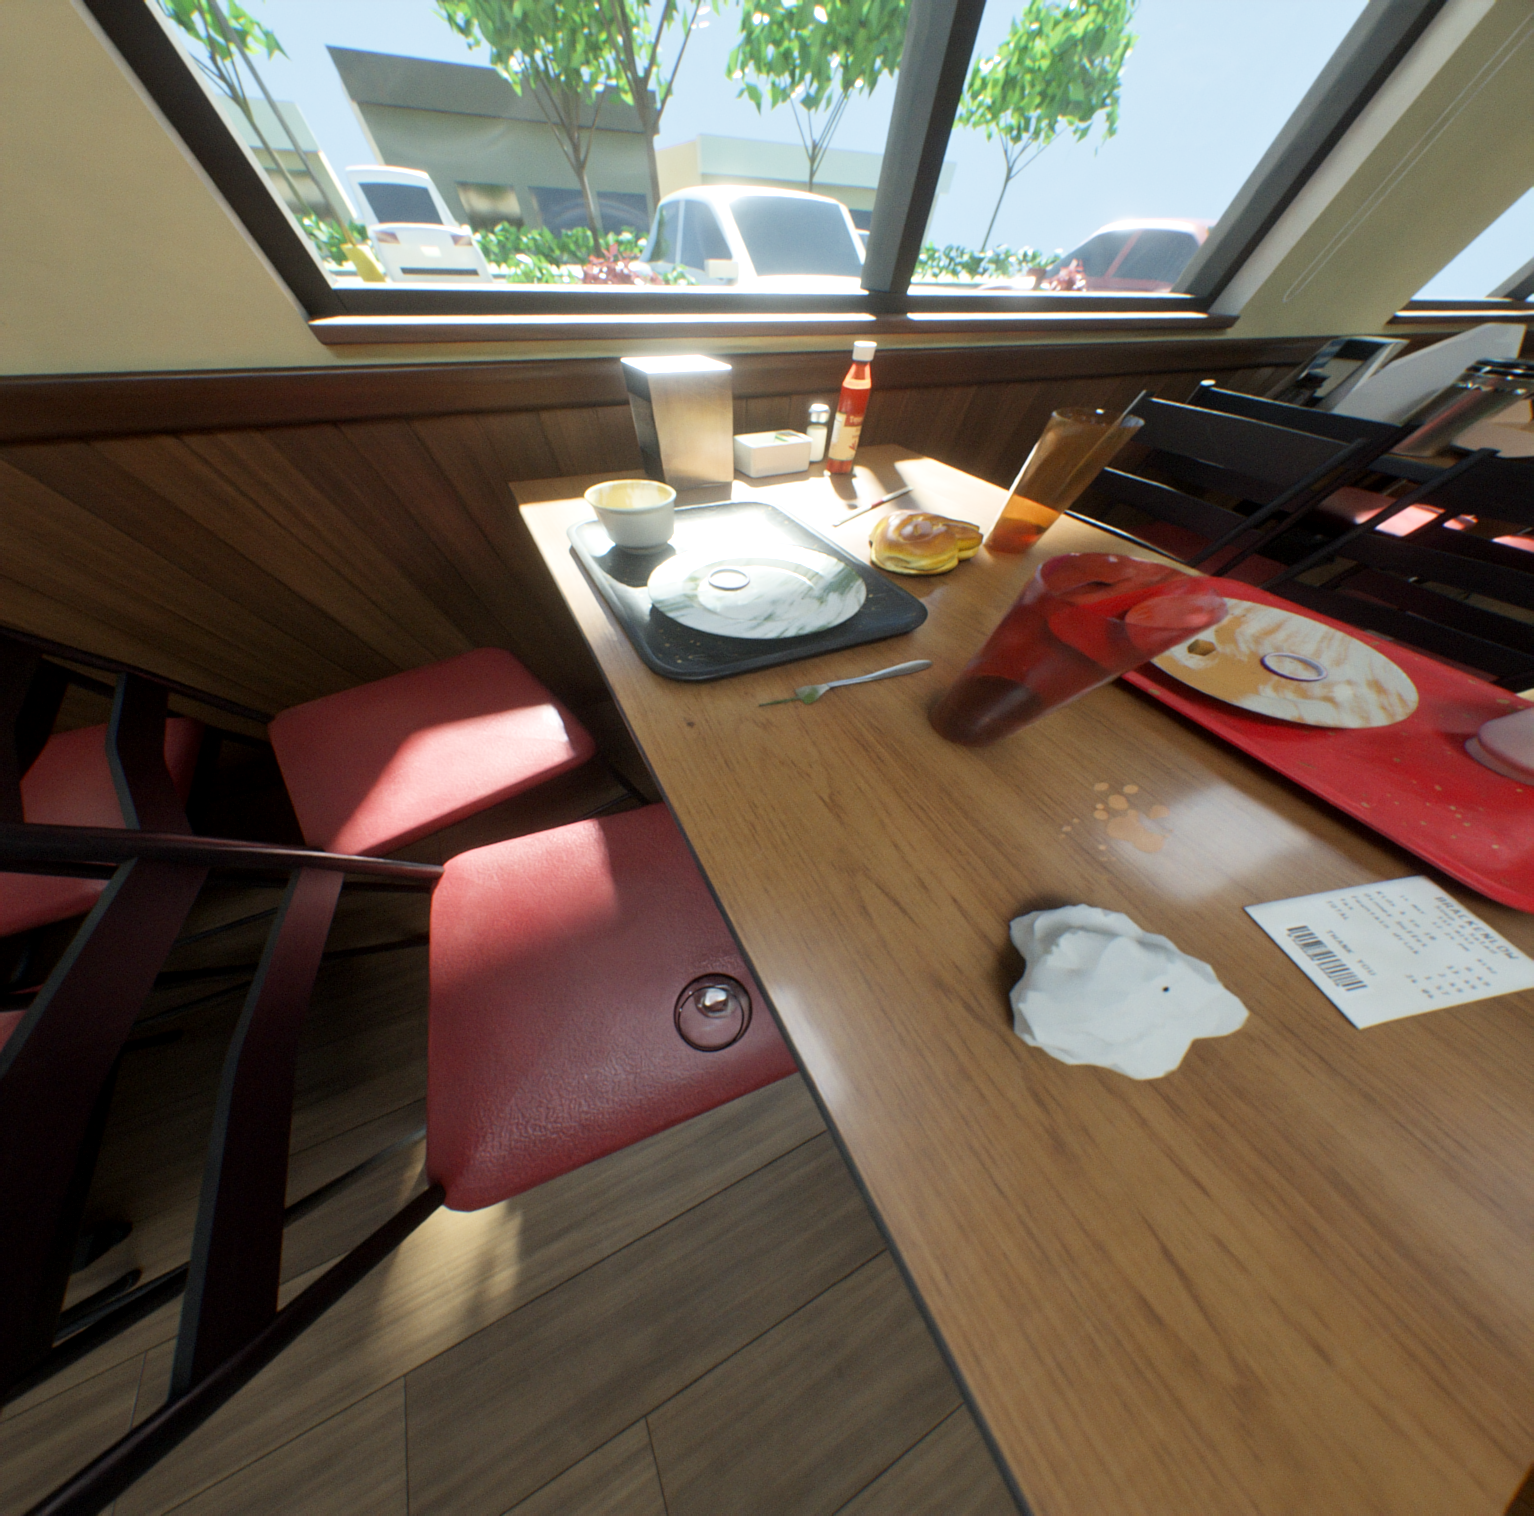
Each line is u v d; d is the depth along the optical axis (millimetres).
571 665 1064
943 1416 501
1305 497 726
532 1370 514
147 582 591
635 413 553
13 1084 187
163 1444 169
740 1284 561
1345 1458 125
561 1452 480
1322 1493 121
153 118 329
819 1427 494
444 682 663
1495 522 1679
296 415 494
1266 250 788
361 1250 257
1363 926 226
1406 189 744
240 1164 233
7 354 397
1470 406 730
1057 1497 120
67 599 576
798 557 437
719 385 498
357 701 632
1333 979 208
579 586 424
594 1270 565
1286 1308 142
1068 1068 183
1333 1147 169
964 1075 180
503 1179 320
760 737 301
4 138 317
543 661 1015
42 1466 466
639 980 403
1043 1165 163
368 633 783
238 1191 227
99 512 511
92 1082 208
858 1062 182
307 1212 455
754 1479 472
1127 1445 125
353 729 596
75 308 388
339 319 459
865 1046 186
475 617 836
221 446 499
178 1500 455
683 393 490
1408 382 823
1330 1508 120
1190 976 162
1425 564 590
